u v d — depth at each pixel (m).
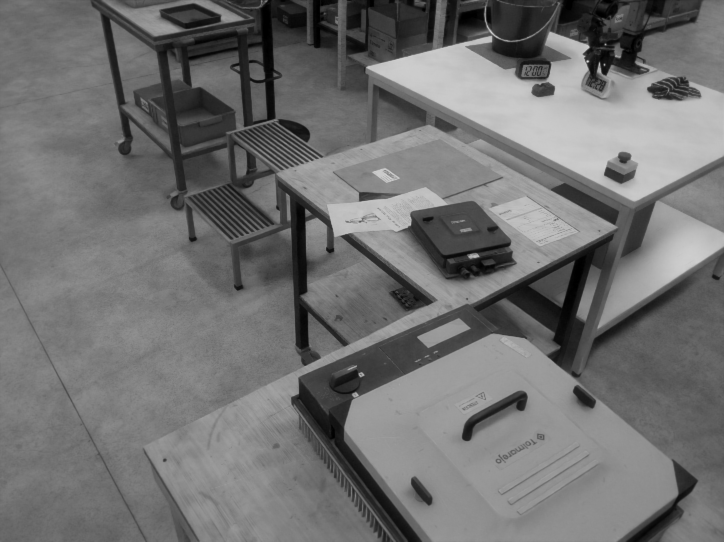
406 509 0.918
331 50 5.205
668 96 2.629
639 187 2.062
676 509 1.014
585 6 5.307
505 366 1.123
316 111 4.287
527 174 3.230
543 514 0.902
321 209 1.857
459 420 1.018
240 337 2.596
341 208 1.863
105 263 2.947
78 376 2.407
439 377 1.114
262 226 2.785
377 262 1.721
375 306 2.212
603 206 2.588
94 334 2.585
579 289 1.951
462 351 1.165
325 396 1.107
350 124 4.147
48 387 2.361
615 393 2.416
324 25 5.066
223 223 2.795
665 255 2.721
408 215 1.839
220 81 4.644
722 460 2.189
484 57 2.941
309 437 1.190
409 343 1.212
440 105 2.525
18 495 2.010
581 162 2.182
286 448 1.185
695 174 2.182
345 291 2.270
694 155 2.250
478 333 1.239
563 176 2.188
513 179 2.023
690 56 5.370
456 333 1.236
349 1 5.316
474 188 1.973
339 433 1.044
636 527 0.905
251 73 4.777
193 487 1.115
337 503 1.100
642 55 5.345
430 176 2.015
